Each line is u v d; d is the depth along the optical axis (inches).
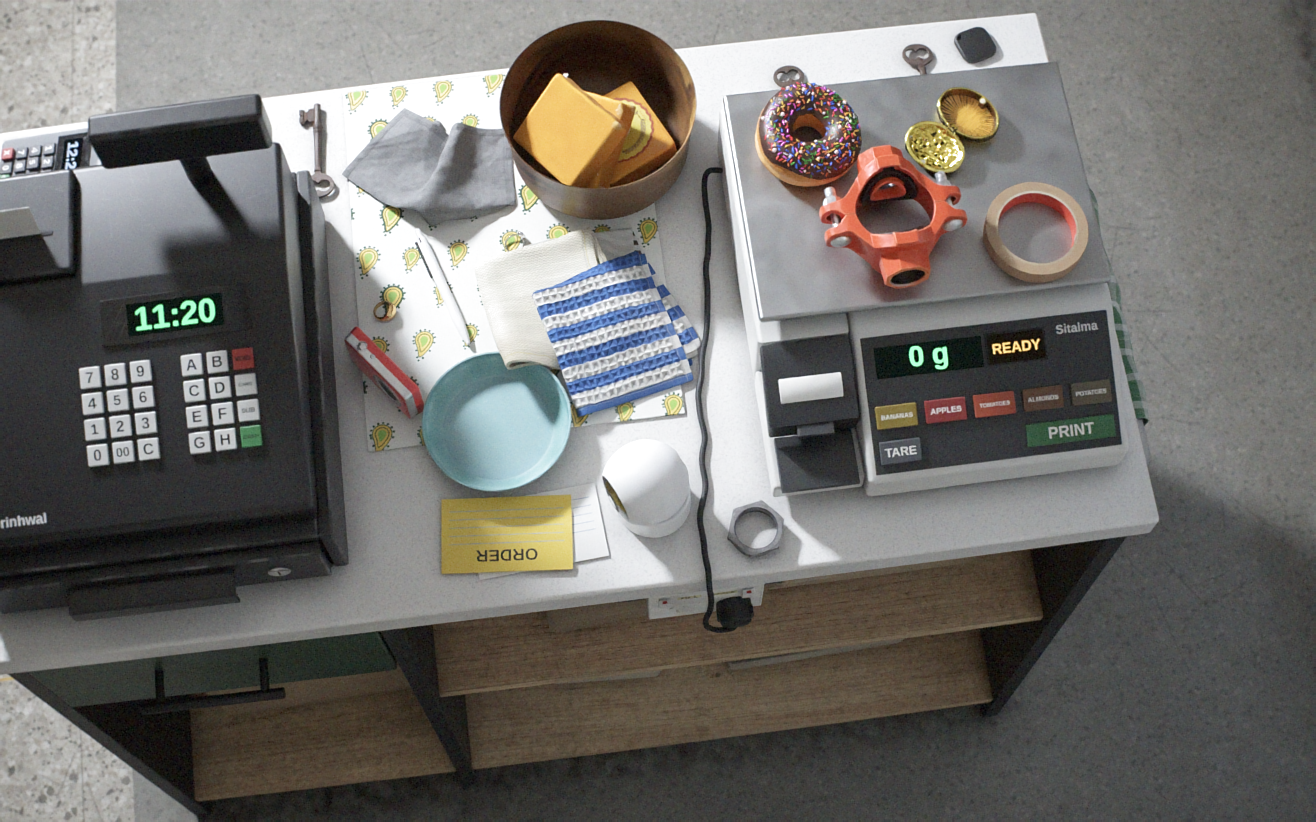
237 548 68.48
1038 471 72.62
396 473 73.52
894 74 80.11
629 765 105.75
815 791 105.23
